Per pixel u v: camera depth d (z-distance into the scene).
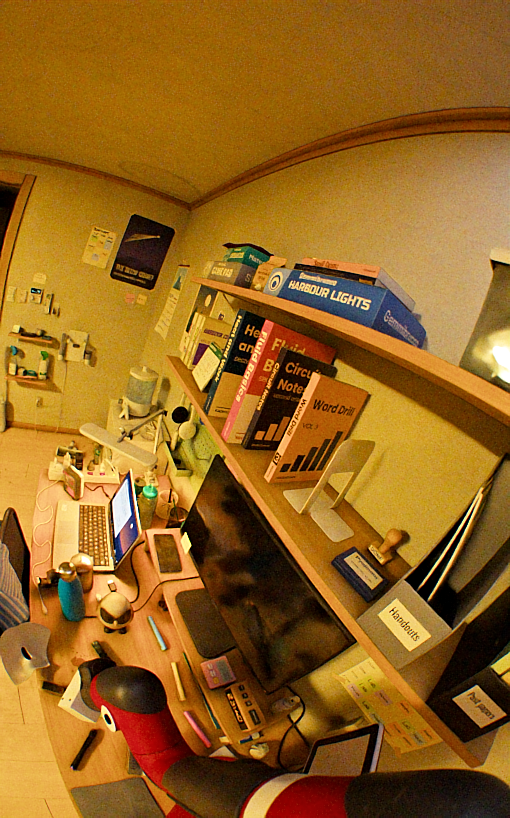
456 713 0.118
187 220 1.932
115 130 0.813
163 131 0.810
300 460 0.494
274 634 0.444
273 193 0.907
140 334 2.253
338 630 0.351
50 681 0.347
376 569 0.335
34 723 0.400
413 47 0.168
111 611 0.529
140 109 0.639
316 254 0.681
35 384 1.945
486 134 0.261
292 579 0.449
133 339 2.242
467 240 0.351
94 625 0.558
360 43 0.213
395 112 0.386
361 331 0.317
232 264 0.672
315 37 0.233
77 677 0.301
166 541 0.852
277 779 0.087
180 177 1.337
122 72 0.405
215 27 0.239
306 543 0.367
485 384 0.193
